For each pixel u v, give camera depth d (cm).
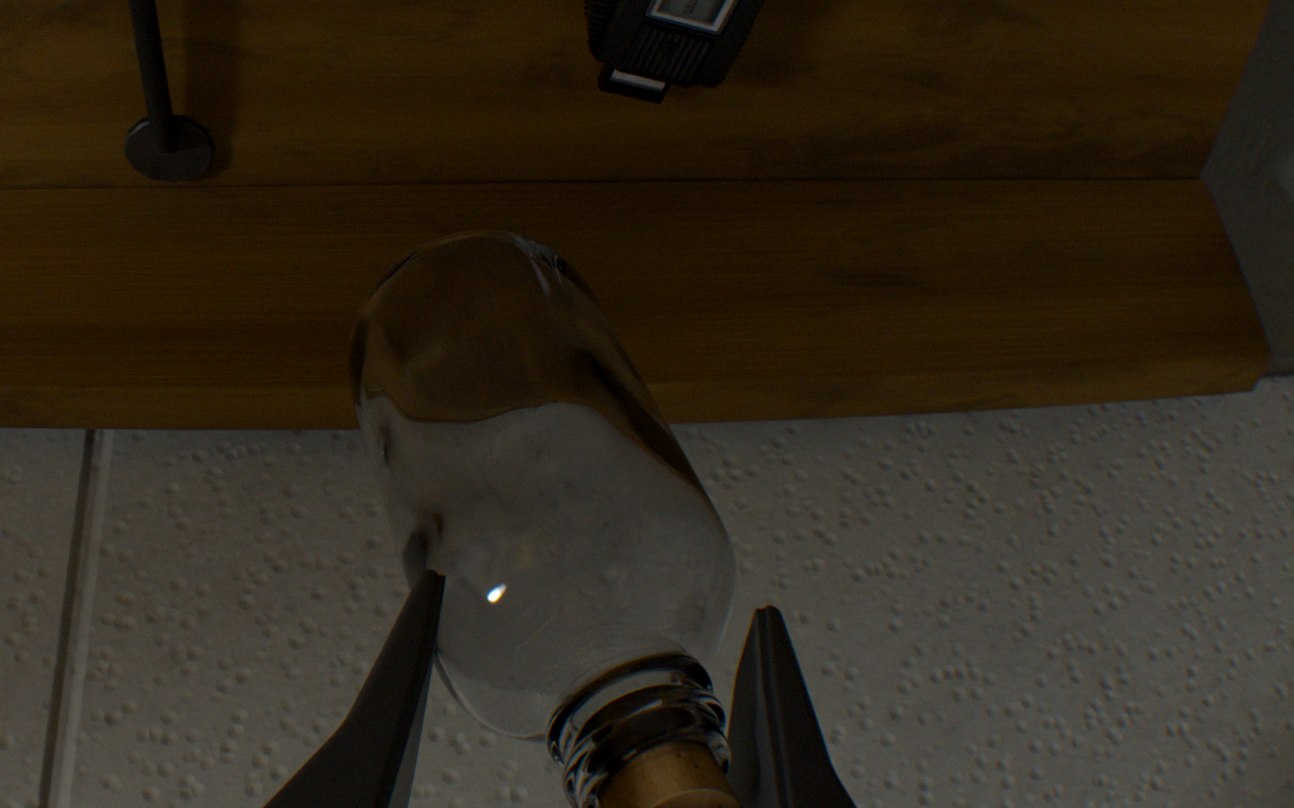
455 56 39.1
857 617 35.2
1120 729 31.6
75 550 39.1
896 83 38.3
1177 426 37.1
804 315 37.9
